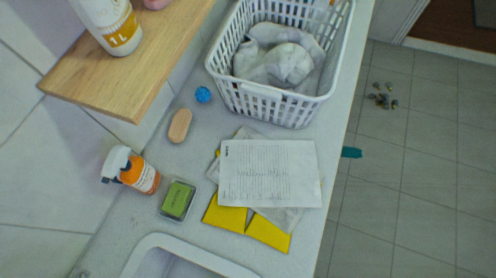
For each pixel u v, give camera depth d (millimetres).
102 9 356
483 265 1379
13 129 411
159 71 421
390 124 1788
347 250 1444
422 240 1448
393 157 1678
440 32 2152
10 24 363
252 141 774
